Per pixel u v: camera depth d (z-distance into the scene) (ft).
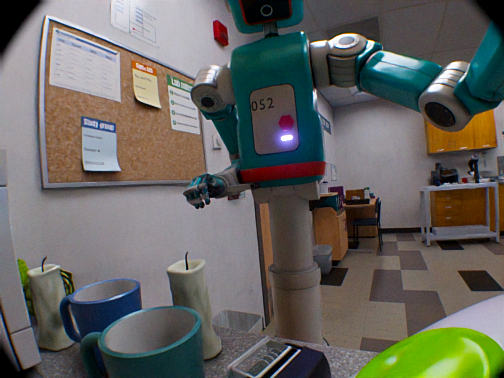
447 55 10.028
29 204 2.298
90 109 2.880
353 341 5.558
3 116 2.072
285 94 1.594
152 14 3.784
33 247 2.304
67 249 2.611
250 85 1.635
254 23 1.672
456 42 8.850
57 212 2.544
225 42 5.482
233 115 2.022
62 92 2.578
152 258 3.643
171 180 3.990
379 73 1.349
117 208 3.203
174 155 4.101
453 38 8.565
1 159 0.787
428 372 0.243
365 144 16.715
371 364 0.301
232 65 1.649
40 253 2.359
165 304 3.785
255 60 1.584
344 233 11.951
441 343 0.275
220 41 5.408
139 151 3.507
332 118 17.242
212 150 5.076
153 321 0.768
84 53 2.788
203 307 0.965
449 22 7.517
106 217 3.059
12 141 2.163
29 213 2.293
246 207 6.140
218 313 4.708
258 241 6.519
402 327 5.814
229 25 5.919
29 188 2.305
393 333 5.631
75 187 2.728
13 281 0.798
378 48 1.440
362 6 6.938
